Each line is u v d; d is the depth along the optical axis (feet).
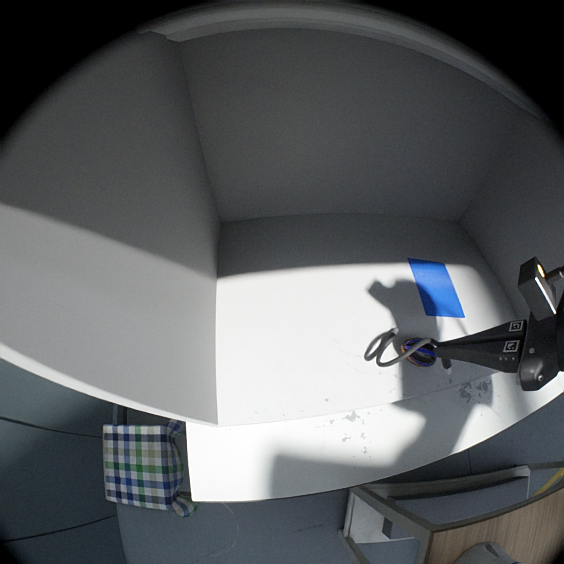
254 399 1.087
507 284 1.303
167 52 0.361
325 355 1.172
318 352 1.179
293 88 0.762
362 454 1.053
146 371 0.496
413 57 0.486
